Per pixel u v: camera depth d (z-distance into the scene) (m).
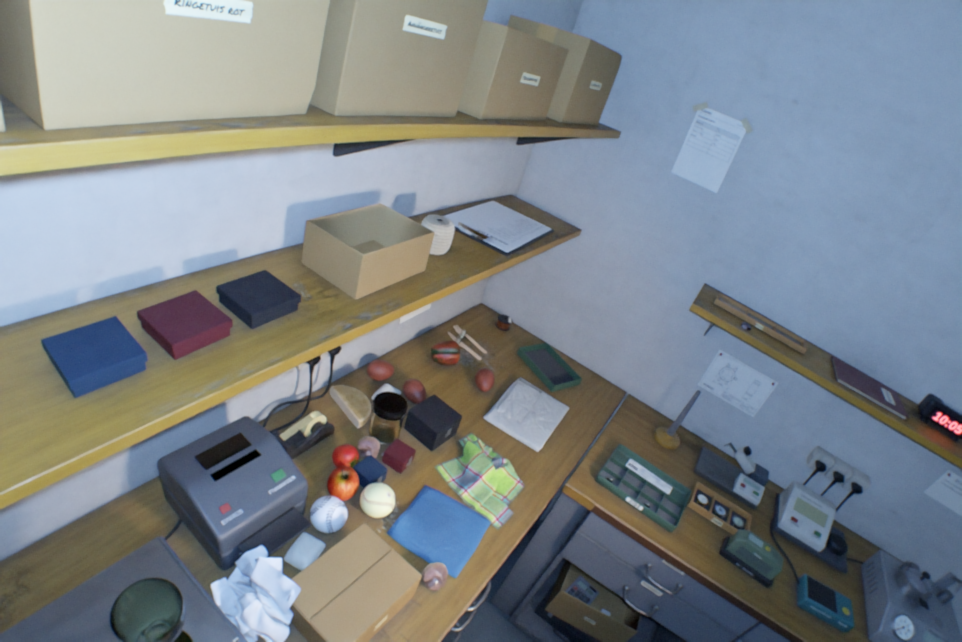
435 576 0.878
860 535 1.352
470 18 0.643
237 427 0.886
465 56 0.682
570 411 1.483
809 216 1.193
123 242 0.622
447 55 0.649
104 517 0.776
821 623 1.033
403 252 0.882
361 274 0.803
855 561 1.229
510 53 0.761
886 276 1.128
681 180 1.352
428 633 0.809
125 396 0.509
